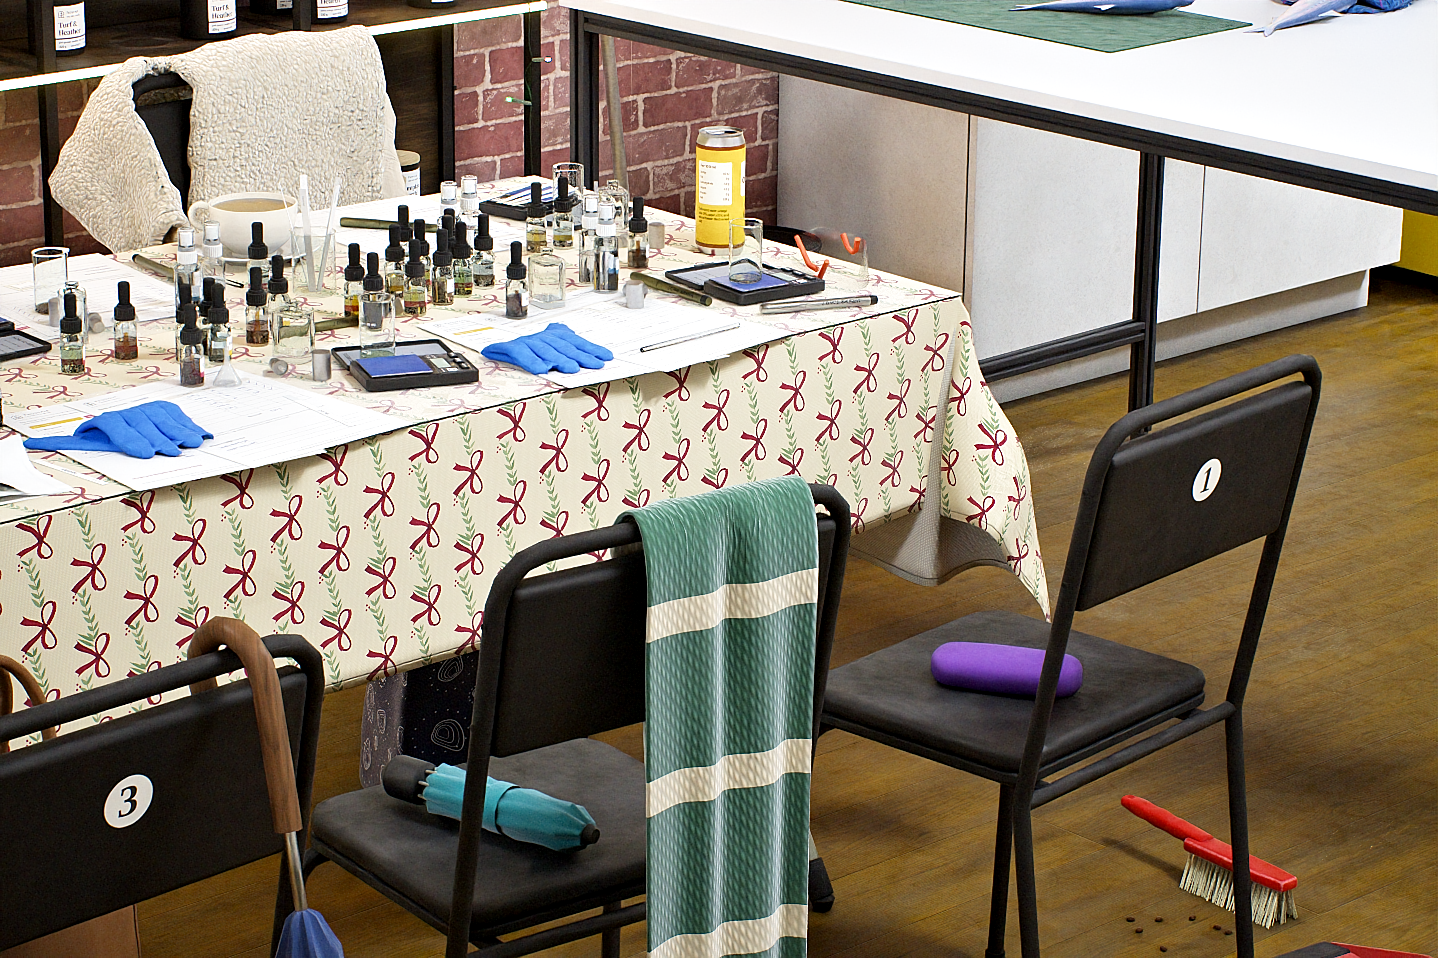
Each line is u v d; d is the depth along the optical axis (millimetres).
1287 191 6615
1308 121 4256
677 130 6218
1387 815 4605
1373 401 6362
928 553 4244
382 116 5058
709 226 4297
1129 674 3813
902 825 4558
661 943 3222
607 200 4570
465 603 3756
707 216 4295
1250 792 4672
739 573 3171
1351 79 4493
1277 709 4951
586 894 3314
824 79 4686
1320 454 6062
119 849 2797
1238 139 4199
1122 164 6286
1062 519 5721
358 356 3863
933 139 6094
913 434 4186
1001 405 6314
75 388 3754
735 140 4271
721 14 4861
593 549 3085
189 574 3505
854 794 4651
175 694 3529
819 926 4270
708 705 3177
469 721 4521
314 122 4996
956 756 3654
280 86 4955
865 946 4219
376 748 4576
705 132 4290
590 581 3099
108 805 2766
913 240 6178
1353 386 6450
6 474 3454
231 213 4209
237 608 3555
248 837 2898
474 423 3705
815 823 4561
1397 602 5369
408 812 3442
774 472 4021
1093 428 6189
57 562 3398
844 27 4782
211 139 4895
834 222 6316
